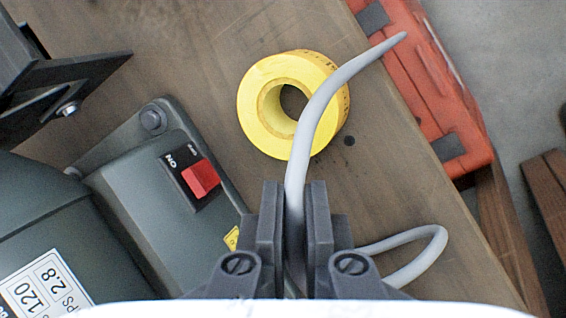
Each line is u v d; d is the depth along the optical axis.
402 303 0.077
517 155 1.110
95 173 0.273
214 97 0.319
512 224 0.655
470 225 0.282
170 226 0.281
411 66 0.732
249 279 0.105
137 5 0.317
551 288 1.193
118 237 0.280
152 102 0.324
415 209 0.292
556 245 0.732
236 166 0.332
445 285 0.302
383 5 0.707
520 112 1.074
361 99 0.280
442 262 0.297
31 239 0.212
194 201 0.290
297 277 0.157
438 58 0.762
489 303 0.295
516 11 1.007
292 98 0.297
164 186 0.283
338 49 0.274
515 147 1.105
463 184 0.988
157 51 0.324
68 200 0.236
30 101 0.268
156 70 0.330
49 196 0.227
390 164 0.287
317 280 0.113
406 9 0.708
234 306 0.077
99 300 0.225
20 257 0.206
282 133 0.274
